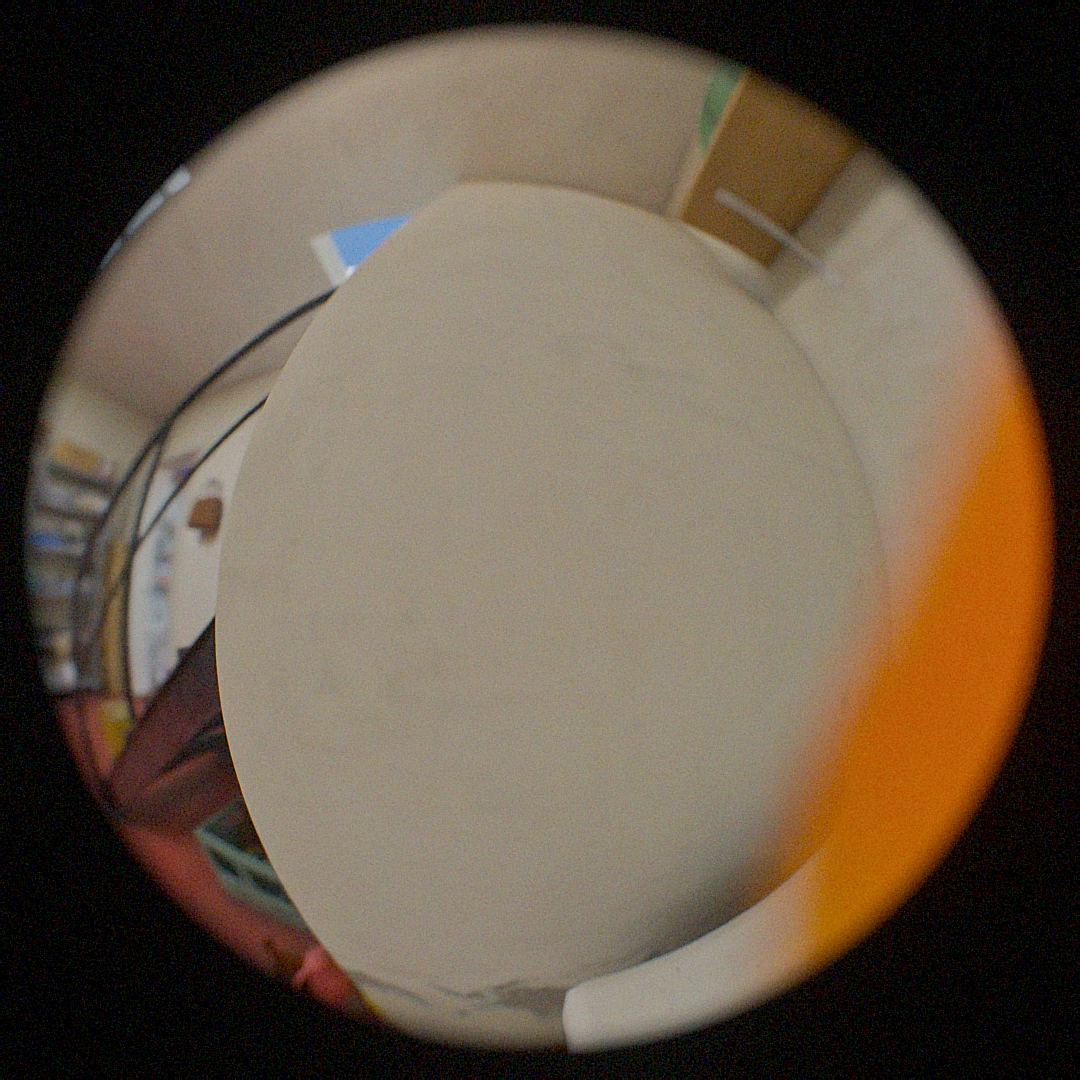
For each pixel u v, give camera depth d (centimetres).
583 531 13.8
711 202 19.1
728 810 10.4
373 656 10.8
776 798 10.7
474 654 11.6
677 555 14.3
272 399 13.1
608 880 8.4
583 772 10.7
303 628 10.4
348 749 9.2
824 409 24.8
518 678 11.6
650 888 8.2
